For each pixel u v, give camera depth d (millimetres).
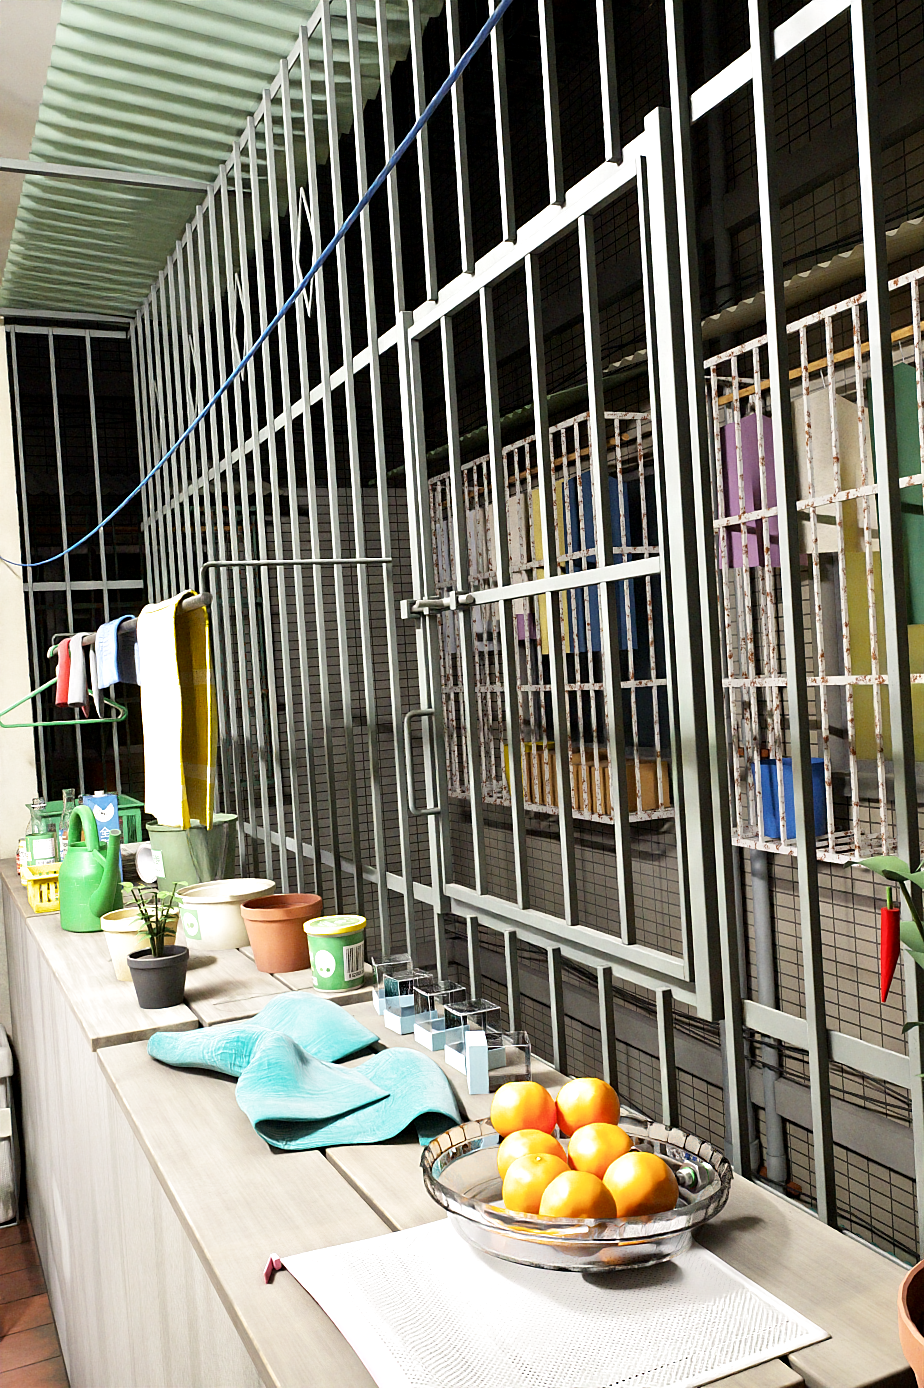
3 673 3552
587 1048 5738
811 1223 972
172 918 1937
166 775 1903
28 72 2236
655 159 1122
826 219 3932
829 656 4162
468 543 5576
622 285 4913
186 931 2137
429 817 1724
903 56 3596
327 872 6703
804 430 3623
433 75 6576
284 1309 890
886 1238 3992
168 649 1829
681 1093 5037
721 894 1114
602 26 1198
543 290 5640
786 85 4061
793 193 3996
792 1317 834
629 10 4861
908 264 3631
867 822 3944
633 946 1259
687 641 1126
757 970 4381
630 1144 1025
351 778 2049
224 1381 1042
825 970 4177
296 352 6650
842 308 3302
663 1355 799
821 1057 1010
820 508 3636
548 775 5041
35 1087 2840
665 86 4454
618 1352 808
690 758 1135
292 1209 1057
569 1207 890
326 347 2036
